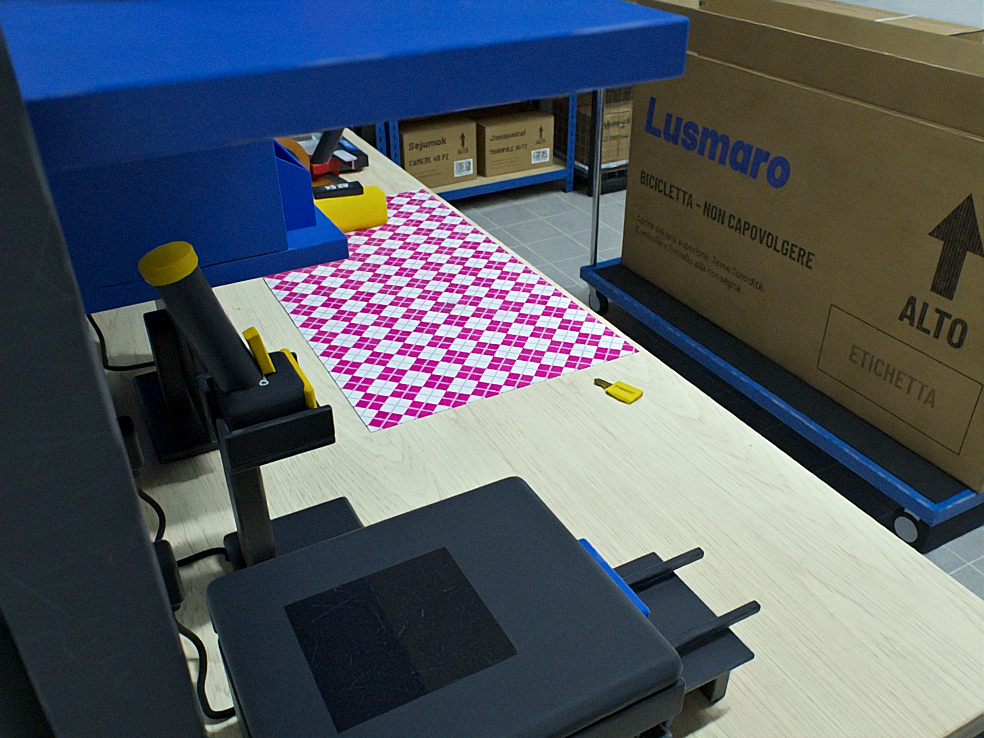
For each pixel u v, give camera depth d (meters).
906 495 1.975
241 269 0.682
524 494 0.619
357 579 0.549
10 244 0.187
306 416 0.646
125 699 0.261
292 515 0.805
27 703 0.336
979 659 0.677
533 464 0.889
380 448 0.914
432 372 1.038
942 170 1.831
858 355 2.163
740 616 0.632
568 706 0.470
